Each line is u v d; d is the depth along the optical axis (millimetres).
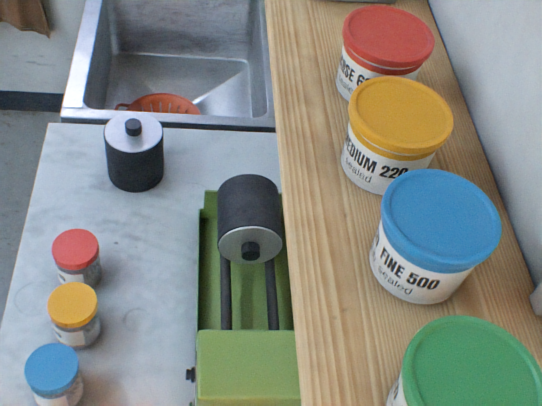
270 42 749
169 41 1935
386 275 528
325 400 471
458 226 498
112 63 1921
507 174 622
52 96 2611
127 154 1204
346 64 665
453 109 704
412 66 634
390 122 567
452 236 491
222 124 1454
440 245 484
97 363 1054
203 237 1227
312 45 748
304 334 504
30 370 935
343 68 674
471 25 713
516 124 608
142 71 1914
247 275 1184
